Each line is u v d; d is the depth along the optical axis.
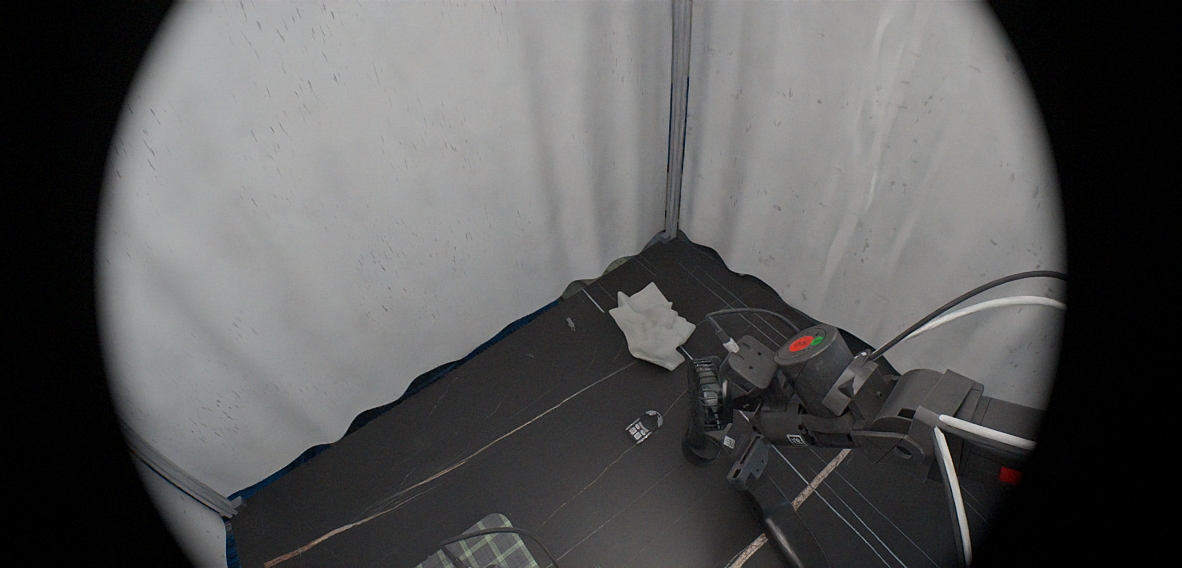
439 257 0.698
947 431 0.257
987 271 0.523
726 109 0.784
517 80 0.621
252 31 0.402
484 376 0.813
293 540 0.608
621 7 0.661
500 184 0.702
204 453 0.590
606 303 0.919
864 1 0.500
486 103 0.615
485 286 0.800
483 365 0.832
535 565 0.568
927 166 0.549
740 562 0.545
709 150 0.858
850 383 0.334
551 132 0.726
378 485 0.671
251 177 0.464
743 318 0.853
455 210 0.673
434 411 0.767
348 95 0.491
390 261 0.654
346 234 0.592
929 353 0.655
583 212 0.851
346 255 0.609
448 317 0.773
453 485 0.664
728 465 0.647
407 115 0.549
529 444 0.705
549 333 0.874
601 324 0.878
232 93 0.417
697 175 0.918
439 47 0.533
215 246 0.483
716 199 0.923
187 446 0.567
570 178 0.797
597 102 0.734
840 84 0.586
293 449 0.704
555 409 0.748
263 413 0.634
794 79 0.645
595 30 0.659
